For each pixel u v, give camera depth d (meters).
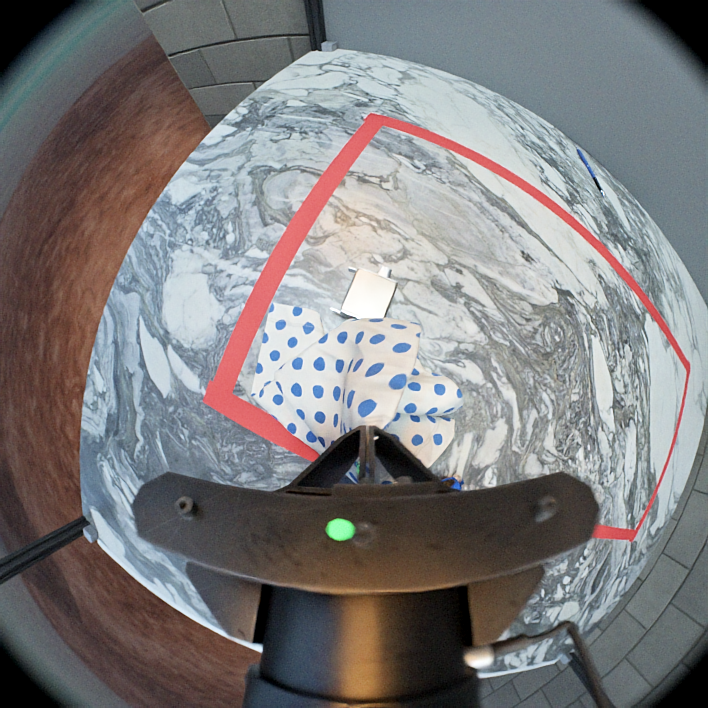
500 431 0.290
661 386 0.288
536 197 0.297
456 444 0.290
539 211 0.297
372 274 0.266
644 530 0.278
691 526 0.359
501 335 0.293
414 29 0.214
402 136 0.301
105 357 0.296
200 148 0.304
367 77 0.306
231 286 0.296
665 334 0.290
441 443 0.253
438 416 0.291
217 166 0.302
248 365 0.294
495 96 0.305
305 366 0.254
